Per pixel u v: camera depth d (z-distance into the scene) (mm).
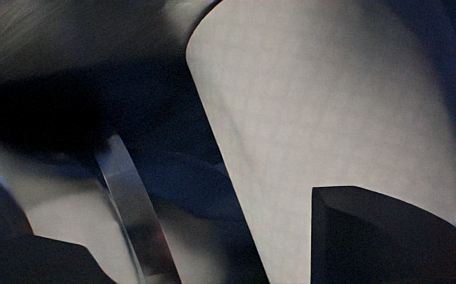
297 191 309
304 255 313
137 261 323
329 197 188
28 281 142
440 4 339
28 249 161
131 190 327
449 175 304
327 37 303
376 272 167
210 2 316
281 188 314
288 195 312
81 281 139
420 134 304
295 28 305
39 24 284
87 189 318
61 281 140
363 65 303
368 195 190
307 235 310
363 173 300
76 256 152
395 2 313
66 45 306
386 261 160
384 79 304
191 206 369
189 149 488
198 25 328
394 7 312
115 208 324
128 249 320
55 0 273
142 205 325
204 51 330
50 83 332
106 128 353
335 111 302
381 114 301
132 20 307
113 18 300
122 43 322
